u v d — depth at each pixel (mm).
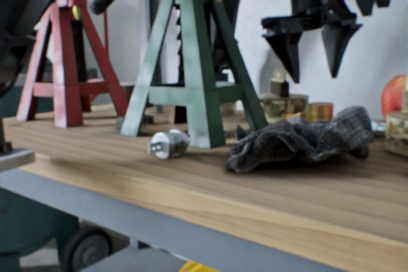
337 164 410
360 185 344
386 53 787
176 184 360
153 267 990
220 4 574
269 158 379
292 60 551
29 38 417
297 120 452
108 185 413
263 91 975
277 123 391
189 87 520
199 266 704
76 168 446
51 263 1540
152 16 1181
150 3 1176
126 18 1314
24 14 387
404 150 428
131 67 1337
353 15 594
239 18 983
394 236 247
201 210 336
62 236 1395
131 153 481
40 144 547
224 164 422
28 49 428
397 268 242
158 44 560
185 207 348
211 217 331
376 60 800
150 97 568
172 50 1137
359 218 275
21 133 635
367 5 433
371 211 287
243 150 371
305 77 901
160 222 381
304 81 904
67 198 480
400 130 430
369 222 269
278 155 375
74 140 568
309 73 893
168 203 361
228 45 570
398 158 427
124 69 1361
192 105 516
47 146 533
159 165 425
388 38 780
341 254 263
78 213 470
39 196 523
